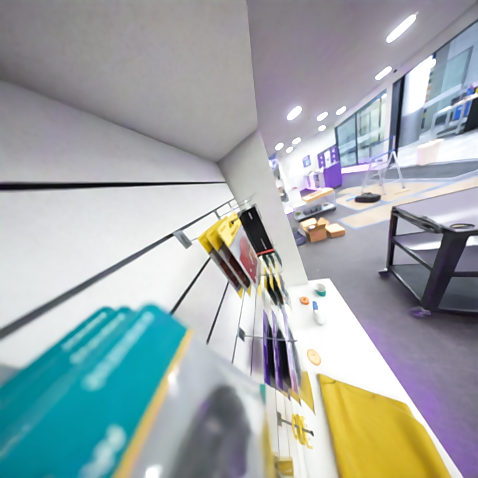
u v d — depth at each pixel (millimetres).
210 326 238
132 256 168
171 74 181
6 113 109
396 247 1632
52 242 108
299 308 849
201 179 413
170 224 233
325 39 909
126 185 192
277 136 2598
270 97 1196
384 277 1410
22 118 116
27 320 93
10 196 98
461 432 642
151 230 195
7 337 81
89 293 117
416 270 1183
